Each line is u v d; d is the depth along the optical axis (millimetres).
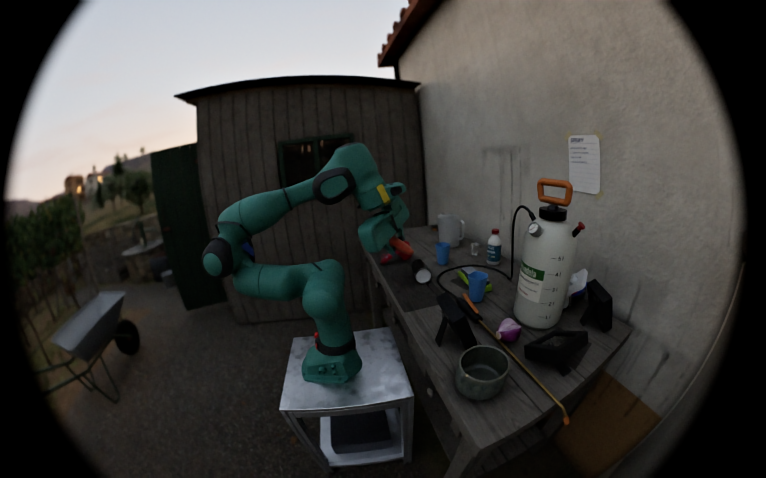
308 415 584
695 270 184
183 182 2002
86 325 848
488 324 654
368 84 1799
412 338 672
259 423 1013
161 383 1099
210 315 2195
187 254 2137
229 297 1973
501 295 797
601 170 539
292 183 4176
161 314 2087
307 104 1738
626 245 469
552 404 320
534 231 536
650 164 336
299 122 1760
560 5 403
